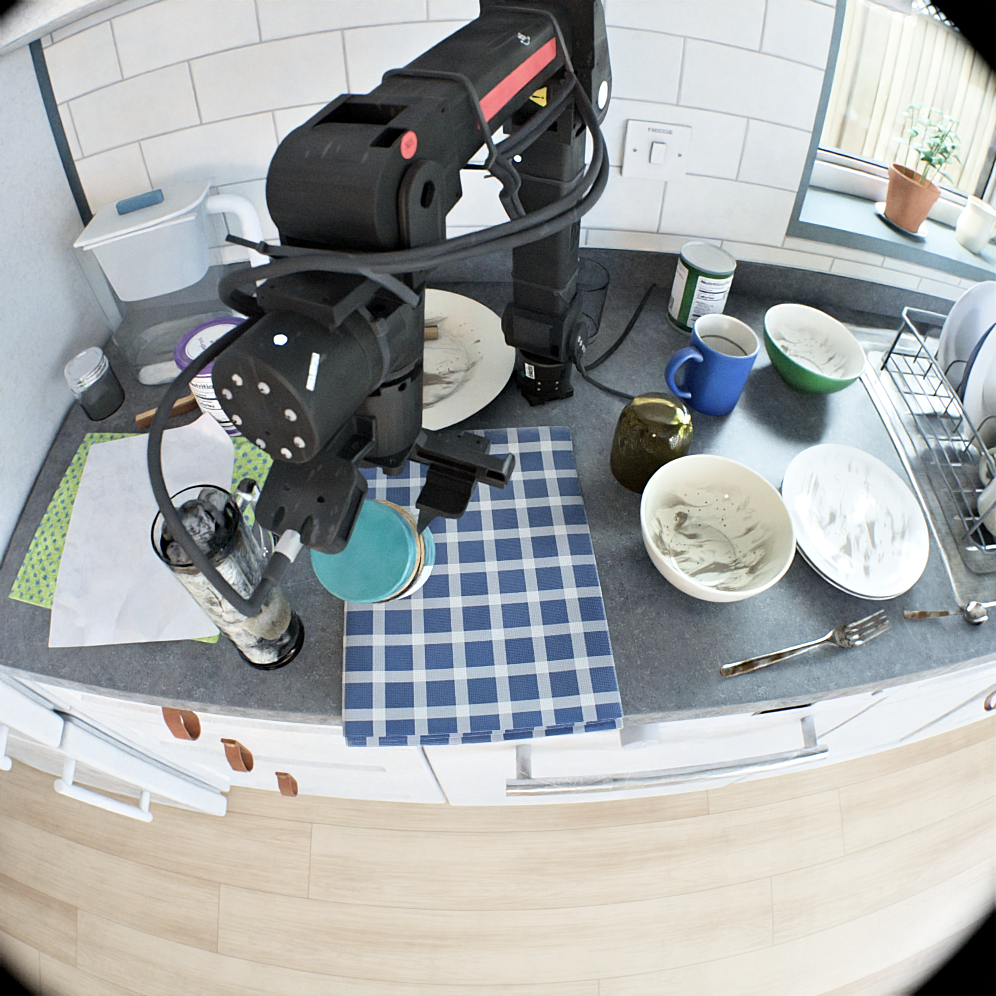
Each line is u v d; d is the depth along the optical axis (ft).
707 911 3.375
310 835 3.856
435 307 2.512
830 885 3.325
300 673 1.637
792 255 2.509
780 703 1.584
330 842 3.829
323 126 0.742
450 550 1.857
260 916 3.420
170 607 1.740
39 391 2.117
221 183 2.264
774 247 2.487
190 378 0.827
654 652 1.655
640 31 1.717
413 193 0.739
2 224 1.677
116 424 2.261
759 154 2.100
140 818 2.811
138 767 2.745
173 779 3.119
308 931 3.377
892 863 3.313
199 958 3.129
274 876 3.634
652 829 3.833
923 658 1.553
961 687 2.161
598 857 3.732
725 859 3.618
